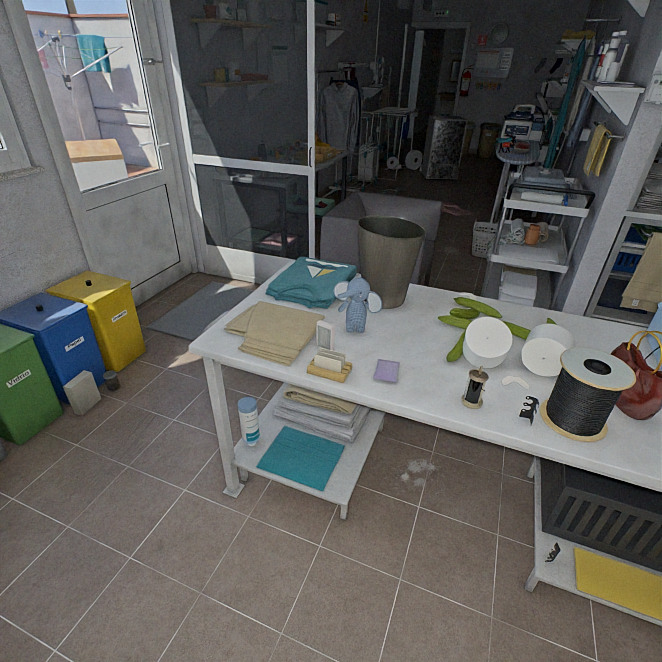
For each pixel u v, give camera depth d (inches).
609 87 81.76
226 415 62.86
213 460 77.87
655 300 96.49
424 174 263.24
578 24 271.21
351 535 66.16
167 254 131.66
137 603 57.50
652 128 81.50
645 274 95.06
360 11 216.62
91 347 89.78
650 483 38.76
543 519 59.33
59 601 57.54
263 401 91.31
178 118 117.87
